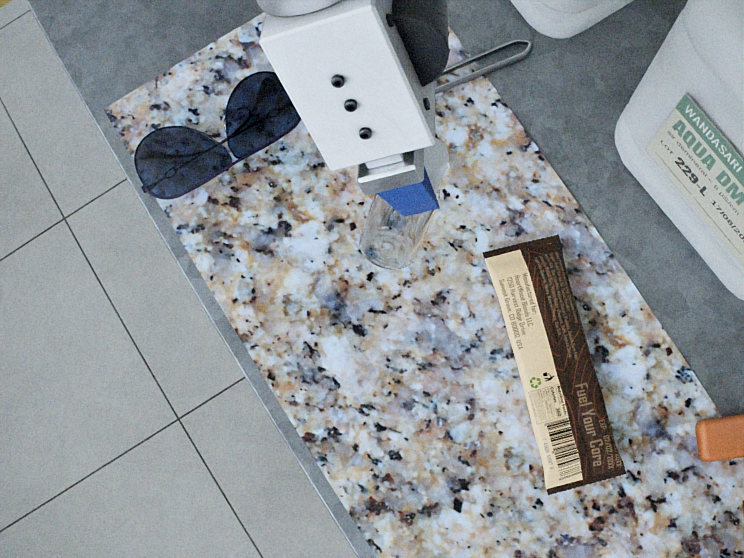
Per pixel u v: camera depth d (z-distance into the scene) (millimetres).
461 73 754
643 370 703
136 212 1575
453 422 699
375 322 715
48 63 1636
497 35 761
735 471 685
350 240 729
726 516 679
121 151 750
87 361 1527
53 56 1639
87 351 1530
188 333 1532
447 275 721
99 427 1505
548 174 735
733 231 628
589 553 677
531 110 747
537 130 744
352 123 441
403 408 702
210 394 1511
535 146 740
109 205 1579
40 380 1522
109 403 1512
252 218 734
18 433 1506
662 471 687
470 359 708
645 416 696
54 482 1488
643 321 710
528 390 687
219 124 751
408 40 428
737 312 711
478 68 754
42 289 1553
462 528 683
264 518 1470
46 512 1479
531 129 744
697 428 682
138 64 765
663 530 679
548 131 744
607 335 709
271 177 740
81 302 1547
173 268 1554
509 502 686
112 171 1591
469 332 712
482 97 749
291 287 722
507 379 704
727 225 630
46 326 1540
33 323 1542
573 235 725
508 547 680
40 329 1539
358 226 731
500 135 743
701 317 711
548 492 675
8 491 1487
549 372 688
